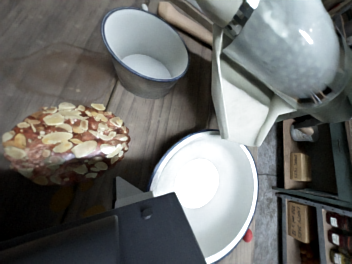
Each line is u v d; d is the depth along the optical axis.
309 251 1.420
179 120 0.236
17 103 0.136
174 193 0.095
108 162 0.162
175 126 0.230
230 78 0.165
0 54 0.135
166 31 0.175
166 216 0.079
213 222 0.217
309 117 1.954
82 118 0.153
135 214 0.074
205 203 0.235
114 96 0.185
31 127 0.131
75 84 0.164
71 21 0.172
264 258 1.319
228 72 0.163
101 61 0.183
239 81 0.174
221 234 0.198
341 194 1.048
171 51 0.199
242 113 0.175
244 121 0.177
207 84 0.286
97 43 0.184
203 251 0.169
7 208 0.124
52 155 0.136
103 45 0.188
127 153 0.184
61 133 0.141
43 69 0.151
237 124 0.169
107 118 0.169
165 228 0.073
